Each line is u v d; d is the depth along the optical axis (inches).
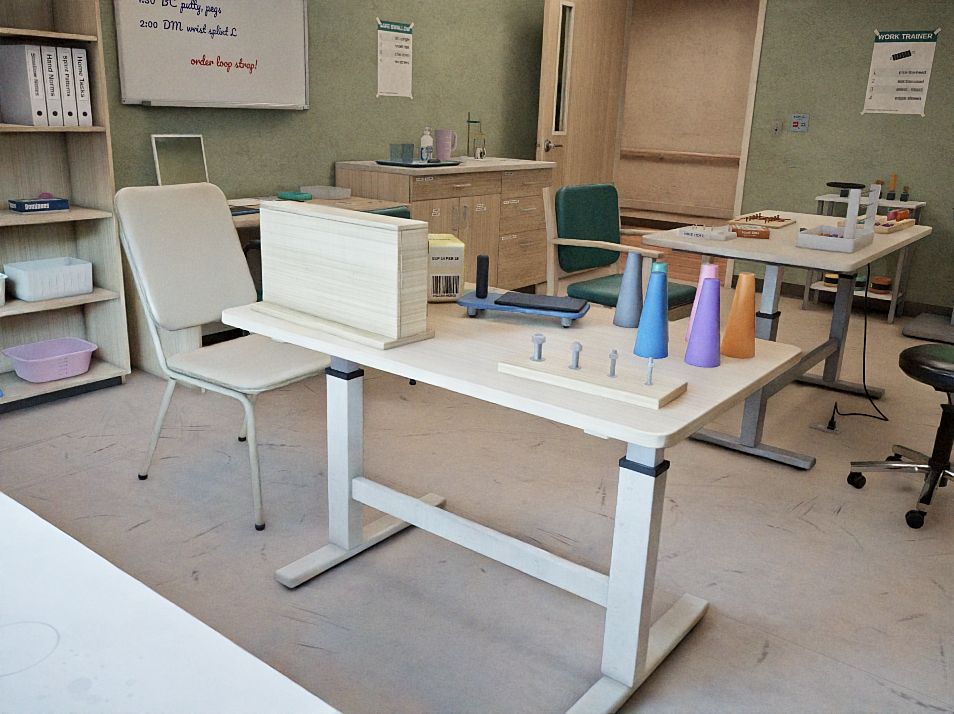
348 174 187.88
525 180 209.69
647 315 69.66
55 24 135.53
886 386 160.88
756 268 242.31
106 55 143.82
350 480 89.12
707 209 352.24
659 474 65.80
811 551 98.33
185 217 108.17
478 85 224.50
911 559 97.36
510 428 132.68
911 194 213.75
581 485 113.41
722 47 335.53
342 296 73.79
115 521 99.24
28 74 123.68
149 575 88.35
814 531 103.13
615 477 116.29
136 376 150.59
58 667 28.57
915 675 76.92
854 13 213.29
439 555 94.41
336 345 70.66
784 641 81.20
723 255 121.37
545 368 63.63
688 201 357.57
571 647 79.09
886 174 216.35
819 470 121.15
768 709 71.78
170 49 152.36
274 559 92.32
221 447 121.37
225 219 112.87
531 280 221.29
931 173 210.03
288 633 79.60
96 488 107.35
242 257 113.80
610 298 147.54
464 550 95.67
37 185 138.76
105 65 144.04
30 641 29.86
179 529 97.96
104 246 140.36
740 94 334.97
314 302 76.59
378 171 181.85
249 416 95.95
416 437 127.69
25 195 137.57
